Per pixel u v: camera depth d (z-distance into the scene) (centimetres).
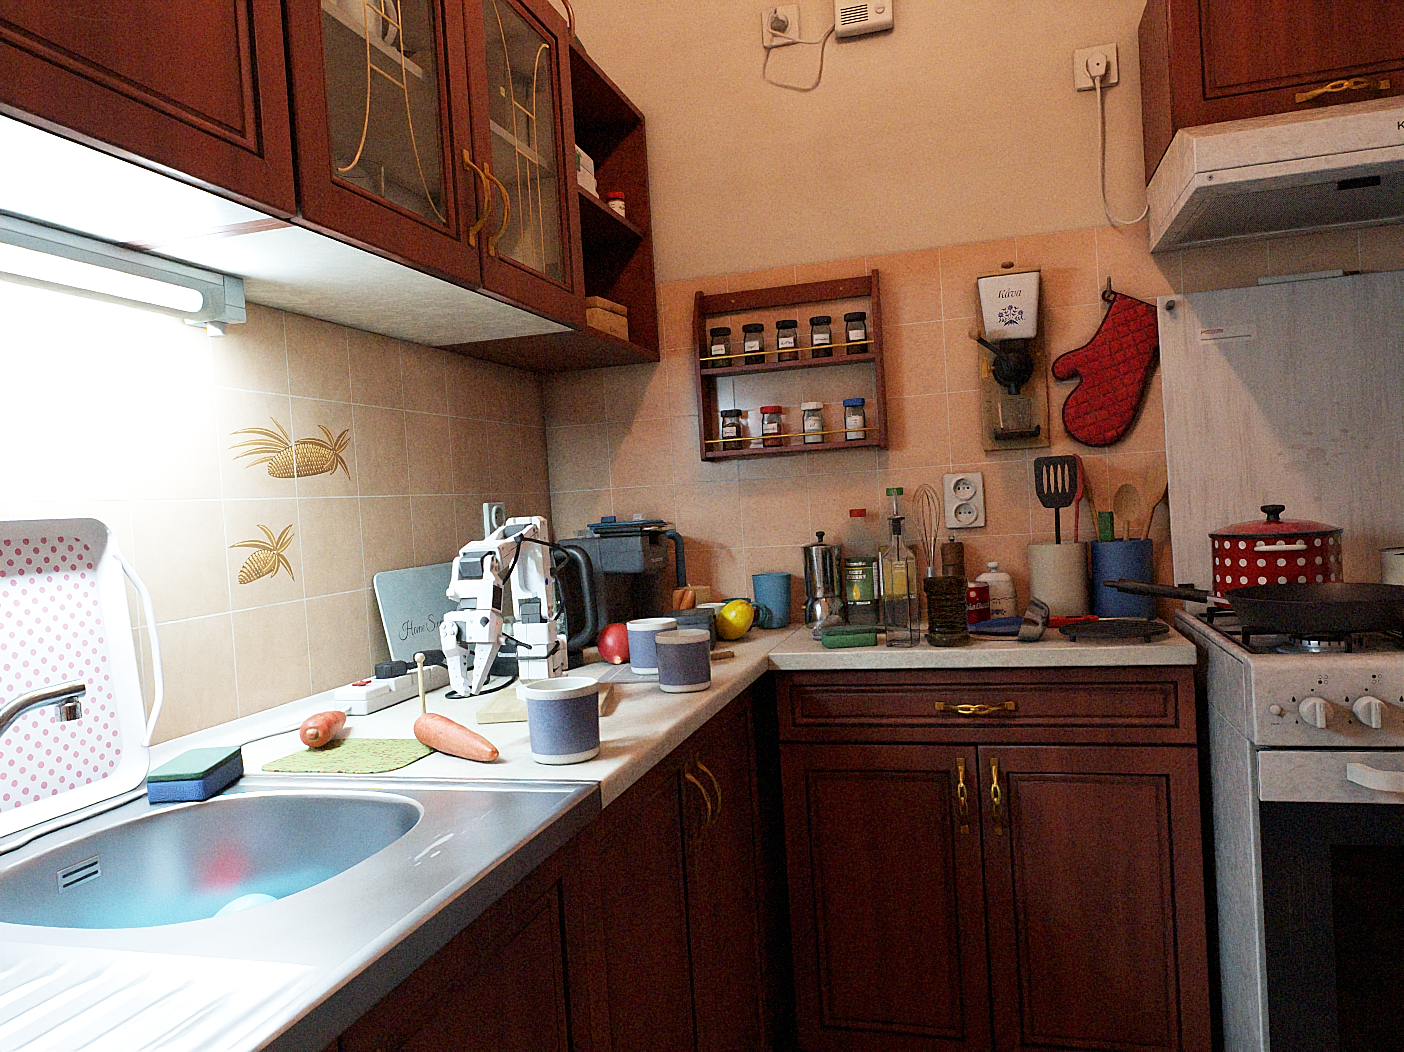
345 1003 62.3
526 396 228.0
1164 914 168.7
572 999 100.8
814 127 217.3
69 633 110.8
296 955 67.3
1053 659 168.9
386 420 174.1
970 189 209.0
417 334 176.3
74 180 90.5
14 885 89.7
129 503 121.1
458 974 81.1
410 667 158.4
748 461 224.1
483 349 196.6
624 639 178.9
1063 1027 173.7
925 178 211.4
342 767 115.8
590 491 234.9
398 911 73.7
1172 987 168.4
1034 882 173.9
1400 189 164.2
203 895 106.8
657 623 163.9
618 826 116.3
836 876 183.5
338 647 158.1
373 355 171.4
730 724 166.9
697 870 143.9
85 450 115.5
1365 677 132.9
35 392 109.8
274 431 146.5
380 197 121.8
